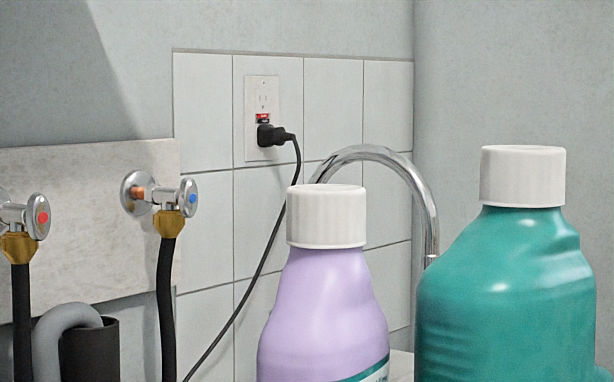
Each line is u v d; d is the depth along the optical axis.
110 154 1.078
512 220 0.665
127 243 1.108
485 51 1.538
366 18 1.497
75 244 1.047
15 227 0.918
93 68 1.073
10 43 0.985
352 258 0.607
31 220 0.897
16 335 0.930
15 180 0.980
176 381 1.211
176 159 1.162
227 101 1.250
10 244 0.913
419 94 1.616
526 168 0.659
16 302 0.927
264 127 1.292
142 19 1.126
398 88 1.580
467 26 1.553
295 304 0.592
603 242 1.449
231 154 1.263
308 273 0.600
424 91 1.610
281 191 1.352
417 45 1.611
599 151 1.441
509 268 0.634
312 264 0.601
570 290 0.654
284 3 1.334
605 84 1.427
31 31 1.004
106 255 1.084
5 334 1.003
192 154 1.204
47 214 0.907
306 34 1.378
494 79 1.533
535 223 0.662
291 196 0.607
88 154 1.053
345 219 0.599
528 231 0.657
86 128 1.071
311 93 1.393
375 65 1.521
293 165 1.370
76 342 1.003
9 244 0.913
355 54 1.480
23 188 0.989
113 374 1.021
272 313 0.602
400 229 1.614
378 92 1.533
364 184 1.519
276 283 1.357
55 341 0.978
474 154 1.565
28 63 1.004
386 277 1.590
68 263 1.041
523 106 1.507
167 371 1.089
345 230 0.599
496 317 0.620
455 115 1.579
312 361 0.575
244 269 1.299
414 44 1.614
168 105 1.169
